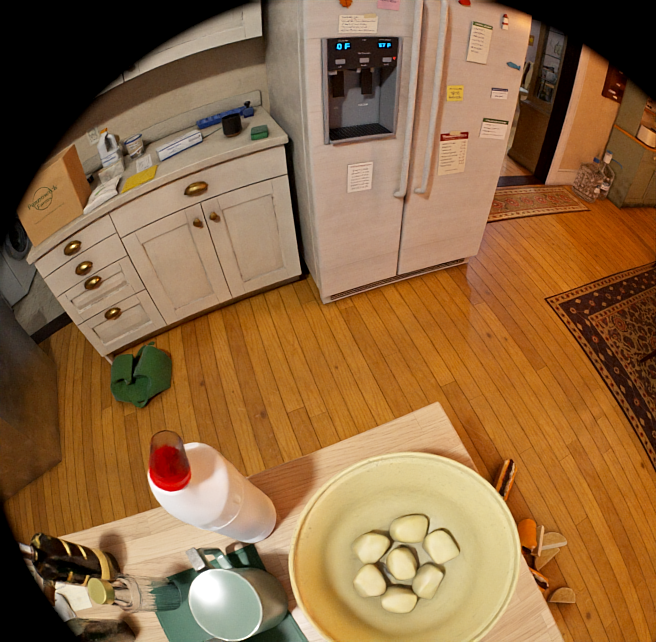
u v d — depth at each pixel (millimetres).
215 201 1224
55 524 1142
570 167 2623
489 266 2049
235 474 325
